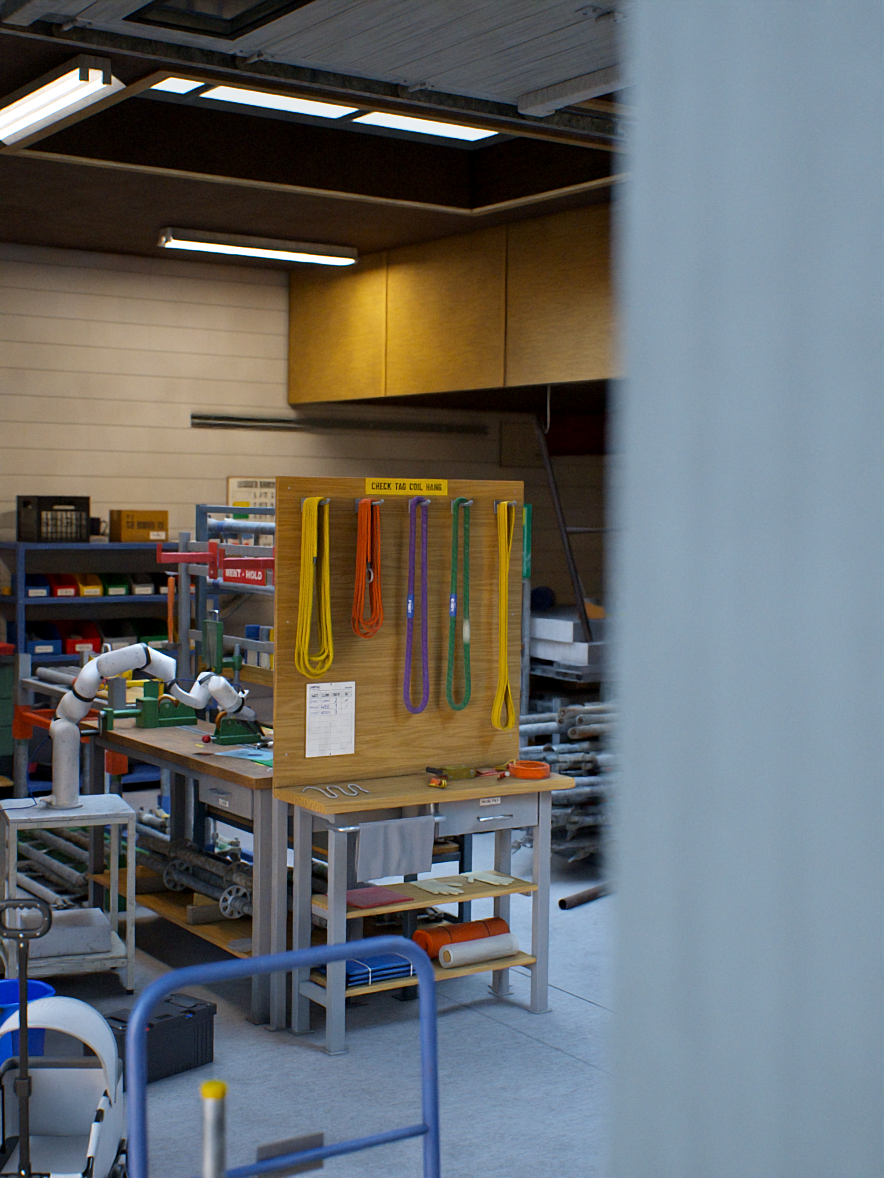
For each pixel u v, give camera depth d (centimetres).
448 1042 554.2
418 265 961.7
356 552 569.1
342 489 564.7
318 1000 548.8
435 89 512.7
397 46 465.2
